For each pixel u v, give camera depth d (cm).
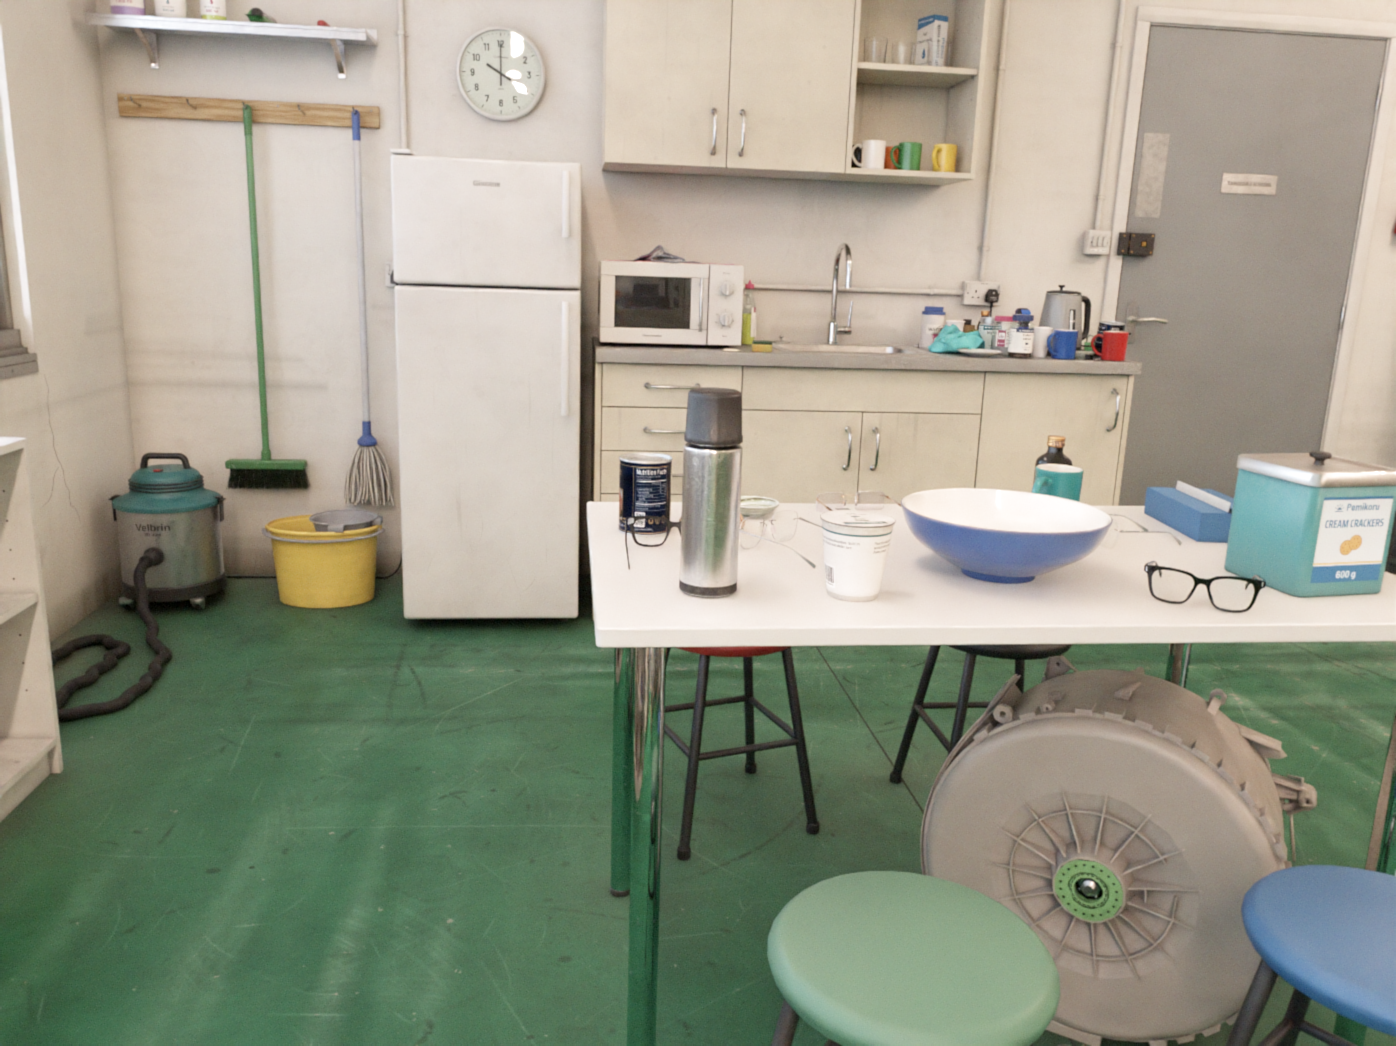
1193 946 156.1
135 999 170.4
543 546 341.9
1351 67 403.1
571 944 187.9
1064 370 354.6
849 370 350.4
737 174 377.5
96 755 252.1
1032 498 164.4
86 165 345.2
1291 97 403.1
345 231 375.7
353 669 310.1
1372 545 148.7
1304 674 332.1
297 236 374.3
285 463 382.2
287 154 368.0
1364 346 429.0
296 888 201.8
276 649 323.8
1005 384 357.5
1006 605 140.1
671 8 341.3
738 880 209.4
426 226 316.0
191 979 175.5
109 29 353.3
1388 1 398.9
